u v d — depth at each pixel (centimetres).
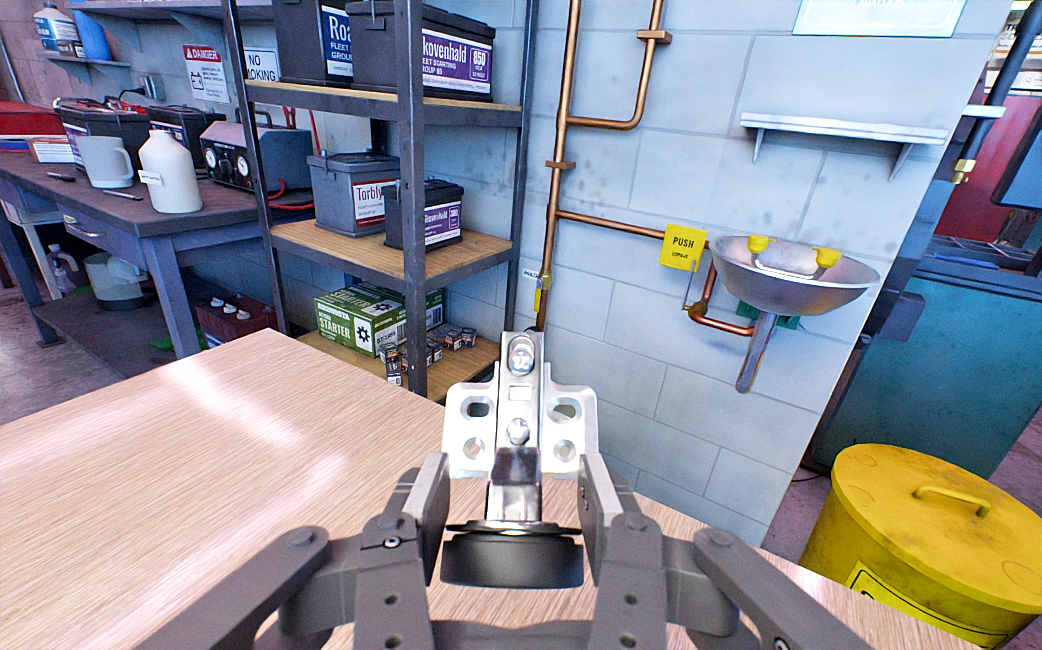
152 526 39.5
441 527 13.7
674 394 133.3
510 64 124.5
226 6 106.0
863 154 92.6
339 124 165.6
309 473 46.4
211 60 190.6
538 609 36.0
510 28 121.1
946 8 79.8
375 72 100.4
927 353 154.2
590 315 138.8
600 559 11.9
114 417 51.2
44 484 42.3
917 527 96.2
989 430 152.7
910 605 95.1
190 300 230.4
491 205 143.6
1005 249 173.4
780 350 113.9
